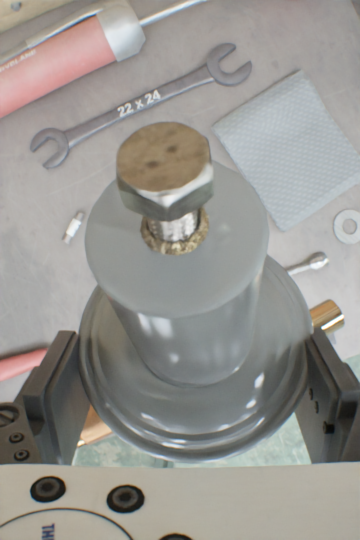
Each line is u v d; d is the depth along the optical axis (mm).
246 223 78
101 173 503
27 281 514
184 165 62
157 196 60
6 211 513
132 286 75
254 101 478
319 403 116
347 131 481
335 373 111
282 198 483
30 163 508
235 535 59
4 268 516
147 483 72
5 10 463
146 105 489
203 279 75
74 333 143
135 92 496
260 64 485
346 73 478
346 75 478
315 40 479
